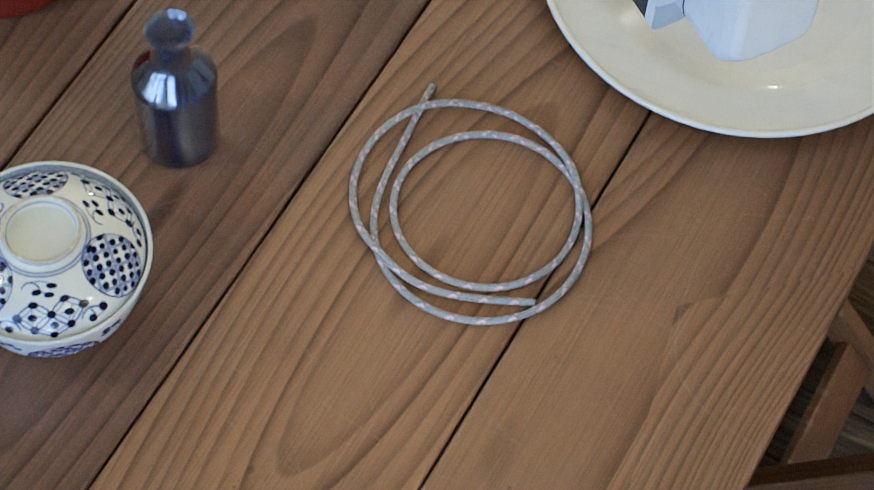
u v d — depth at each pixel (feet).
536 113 4.494
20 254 3.964
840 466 4.717
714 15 2.457
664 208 4.399
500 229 4.353
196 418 4.114
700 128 4.419
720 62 4.539
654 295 4.298
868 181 4.456
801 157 4.477
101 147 4.398
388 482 4.070
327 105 4.477
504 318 4.237
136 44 4.526
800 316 4.293
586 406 4.171
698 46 4.556
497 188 4.399
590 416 4.161
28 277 3.950
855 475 4.659
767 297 4.310
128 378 4.148
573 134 4.473
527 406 4.164
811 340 4.268
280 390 4.152
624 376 4.207
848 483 4.702
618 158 4.453
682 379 4.210
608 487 4.090
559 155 4.446
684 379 4.211
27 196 4.037
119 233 4.028
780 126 4.430
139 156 4.393
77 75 4.499
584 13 4.546
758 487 4.927
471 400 4.170
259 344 4.197
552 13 4.538
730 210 4.405
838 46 4.574
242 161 4.400
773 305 4.302
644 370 4.216
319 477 4.068
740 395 4.200
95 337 4.000
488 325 4.244
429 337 4.225
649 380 4.205
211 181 4.373
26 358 4.157
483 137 4.451
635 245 4.352
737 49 2.455
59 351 4.003
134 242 4.042
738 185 4.435
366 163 4.412
